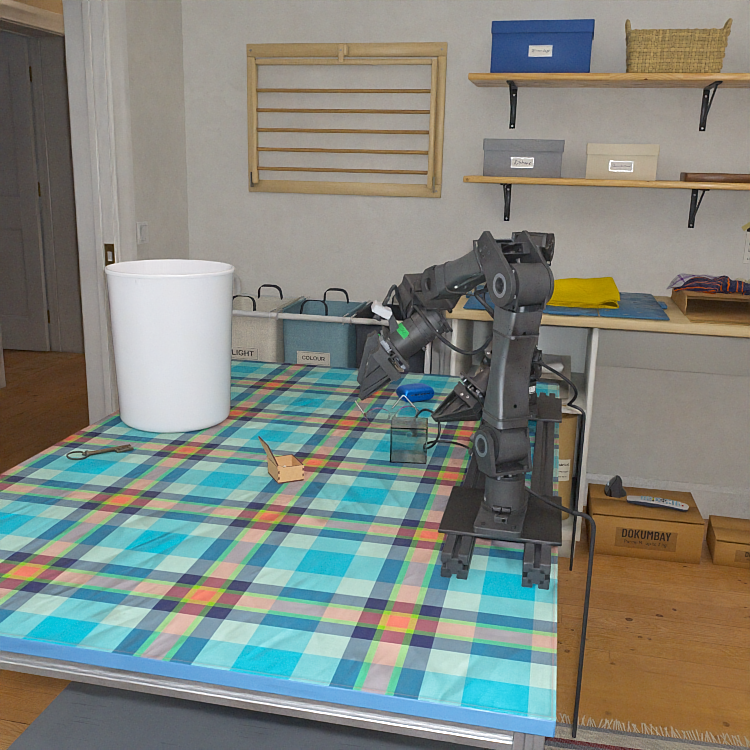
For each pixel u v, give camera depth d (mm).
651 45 2758
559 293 3001
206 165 3480
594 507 3024
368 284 3444
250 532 1388
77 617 1121
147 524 1409
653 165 2842
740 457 3270
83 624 1104
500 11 3085
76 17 2824
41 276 5749
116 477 1612
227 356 1922
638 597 2716
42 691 2168
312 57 3278
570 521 2981
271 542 1354
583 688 2234
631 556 2991
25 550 1307
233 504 1499
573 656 2380
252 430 1911
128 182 3008
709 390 3237
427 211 3319
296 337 3143
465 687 990
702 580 2838
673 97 3023
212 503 1501
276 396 2191
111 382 3127
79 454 1732
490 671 1023
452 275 1408
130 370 1843
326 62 3216
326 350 3130
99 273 3019
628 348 3227
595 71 3061
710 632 2520
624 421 3339
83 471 1639
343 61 3200
